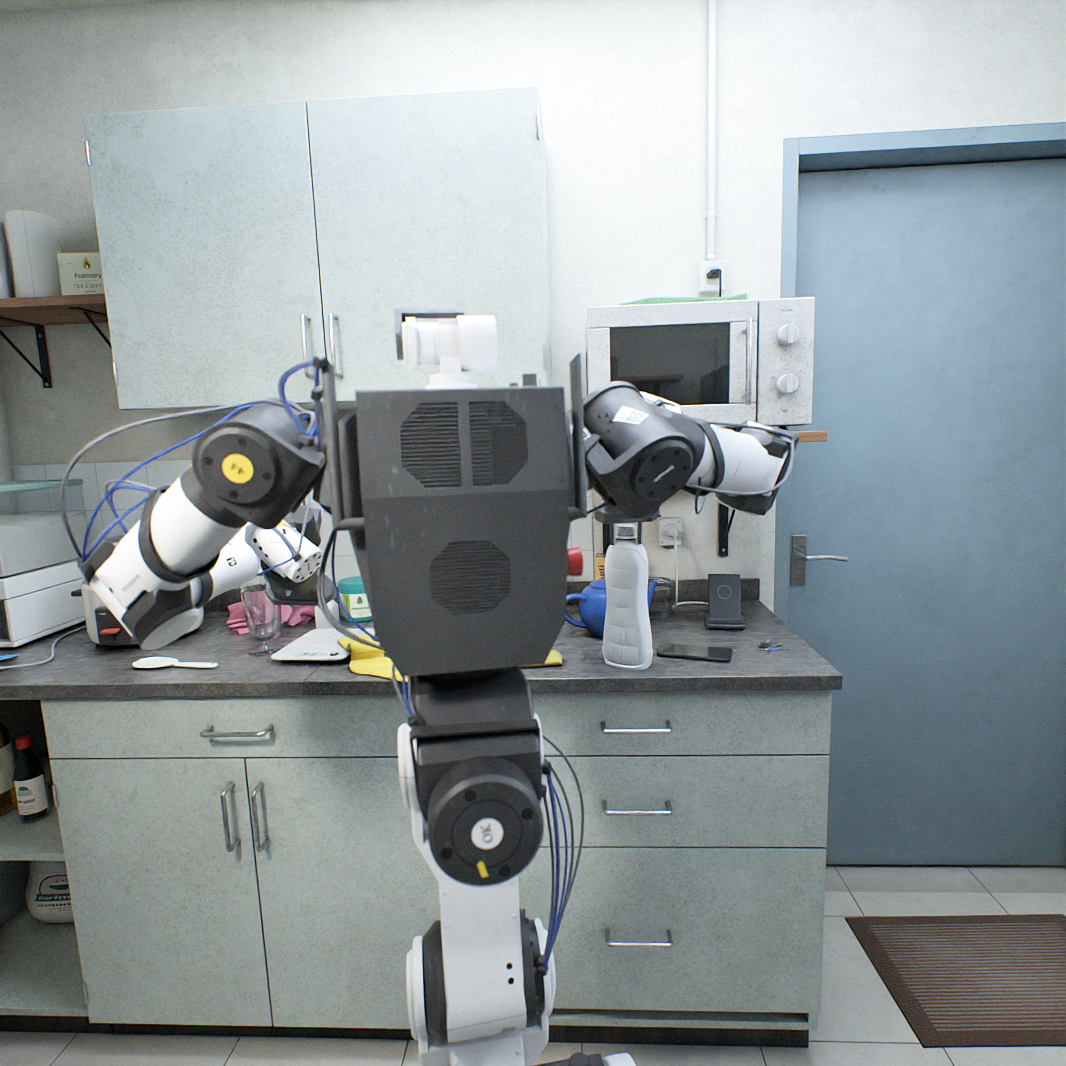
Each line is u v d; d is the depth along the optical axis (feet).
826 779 4.354
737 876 4.491
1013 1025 4.988
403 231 4.794
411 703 2.368
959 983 5.378
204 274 4.917
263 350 4.978
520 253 4.774
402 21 5.552
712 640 4.949
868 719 6.618
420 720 2.294
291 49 5.631
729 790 4.402
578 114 5.586
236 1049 5.035
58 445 6.265
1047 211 5.837
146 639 2.706
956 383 6.094
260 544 3.515
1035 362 6.030
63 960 5.503
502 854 2.132
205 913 4.758
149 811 4.659
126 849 4.714
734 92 5.497
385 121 4.689
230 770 4.577
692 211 5.653
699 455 2.822
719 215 5.646
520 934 2.906
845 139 5.505
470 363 2.669
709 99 5.463
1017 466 6.176
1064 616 6.360
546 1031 3.100
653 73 5.508
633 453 2.499
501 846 2.130
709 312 4.471
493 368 2.719
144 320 4.992
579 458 2.432
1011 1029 4.955
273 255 4.869
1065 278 5.911
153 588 2.591
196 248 4.892
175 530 2.497
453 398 2.057
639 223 5.690
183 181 4.825
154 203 4.859
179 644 5.297
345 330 4.923
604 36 5.486
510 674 2.596
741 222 5.645
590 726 4.387
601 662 4.552
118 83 5.748
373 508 2.050
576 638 5.108
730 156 5.572
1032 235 5.873
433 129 4.680
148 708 4.540
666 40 5.466
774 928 4.535
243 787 4.591
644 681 4.252
